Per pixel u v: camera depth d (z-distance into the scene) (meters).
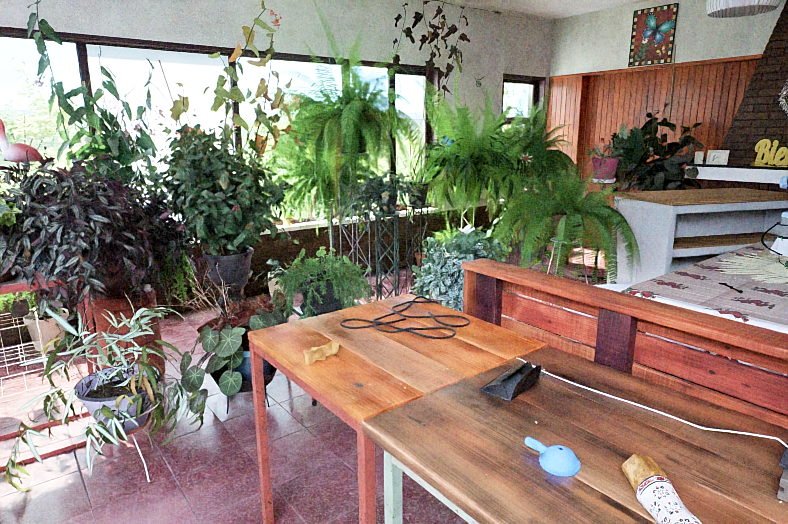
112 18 3.534
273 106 3.246
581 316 1.622
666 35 5.269
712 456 1.025
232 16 4.006
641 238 3.904
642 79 5.650
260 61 3.174
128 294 2.690
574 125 6.229
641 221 3.885
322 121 3.511
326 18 4.480
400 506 1.151
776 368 1.211
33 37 3.371
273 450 2.324
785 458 0.941
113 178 3.352
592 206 3.361
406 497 2.017
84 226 2.130
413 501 1.994
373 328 1.707
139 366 2.096
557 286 1.635
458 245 3.277
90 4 3.445
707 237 4.003
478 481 0.957
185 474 2.167
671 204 3.577
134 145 3.419
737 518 0.861
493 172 3.794
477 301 1.929
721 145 5.145
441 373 1.383
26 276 2.034
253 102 3.221
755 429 1.117
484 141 4.015
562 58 6.239
